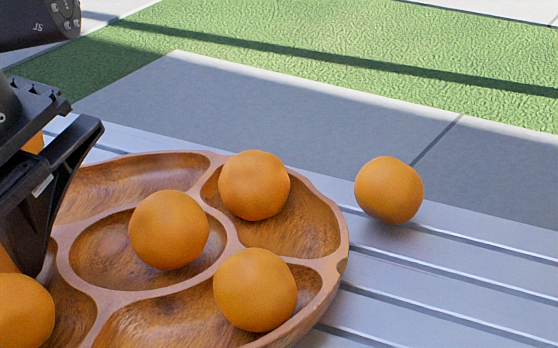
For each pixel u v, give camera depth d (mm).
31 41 538
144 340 616
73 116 929
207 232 668
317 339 634
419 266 716
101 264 687
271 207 726
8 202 576
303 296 651
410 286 686
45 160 594
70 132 621
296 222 742
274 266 605
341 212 714
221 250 692
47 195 626
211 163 780
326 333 639
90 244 696
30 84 636
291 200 764
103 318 602
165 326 624
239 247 672
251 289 591
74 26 555
